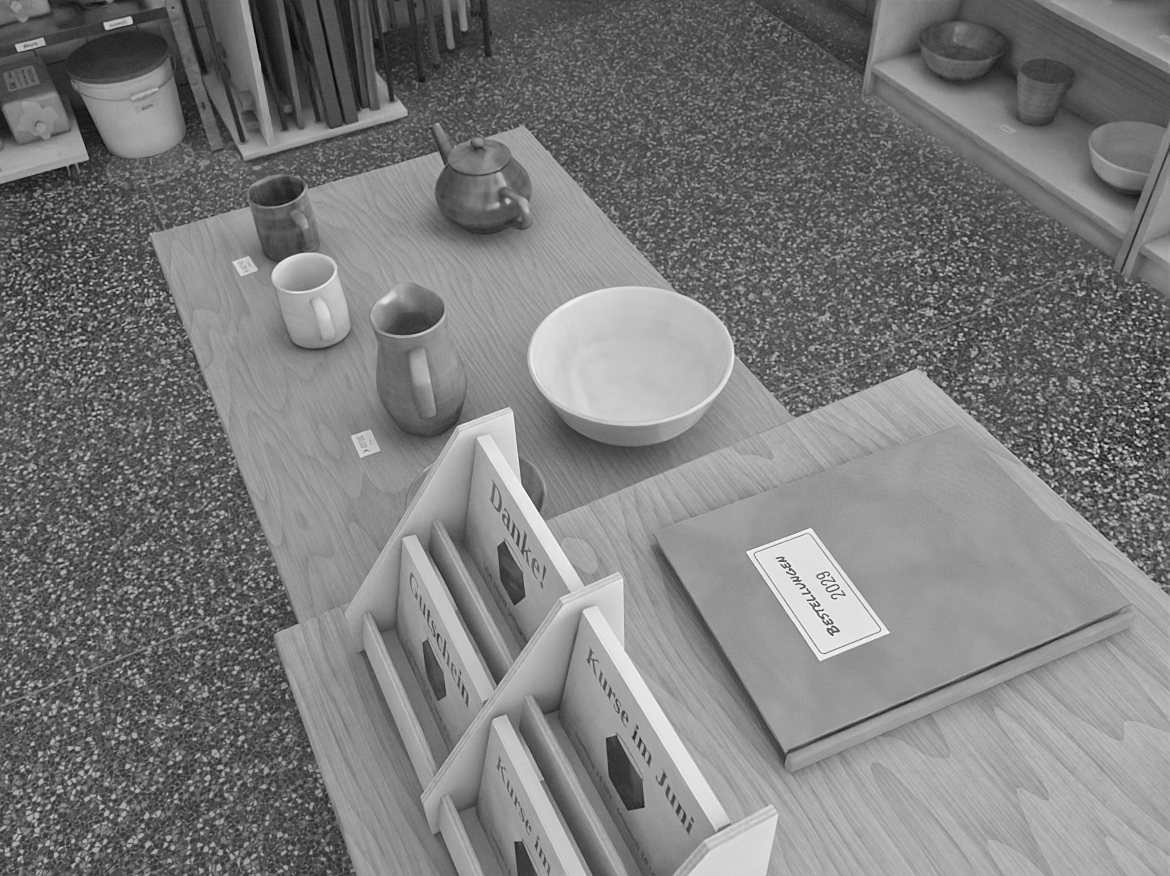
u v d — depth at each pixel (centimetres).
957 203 281.5
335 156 311.1
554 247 154.9
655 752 58.1
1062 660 80.6
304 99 325.9
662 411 127.7
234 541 212.8
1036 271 260.6
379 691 81.1
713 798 55.1
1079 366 237.1
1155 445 220.1
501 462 72.0
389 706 78.8
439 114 325.3
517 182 153.5
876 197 285.2
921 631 80.6
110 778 178.8
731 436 127.1
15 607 204.0
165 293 269.4
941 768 75.1
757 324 251.8
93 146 320.1
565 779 63.7
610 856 60.2
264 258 155.8
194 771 179.0
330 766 77.1
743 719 78.2
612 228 157.5
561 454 126.3
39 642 198.2
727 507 89.7
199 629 198.7
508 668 69.0
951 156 296.9
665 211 285.3
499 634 70.7
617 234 156.4
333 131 312.9
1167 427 223.4
